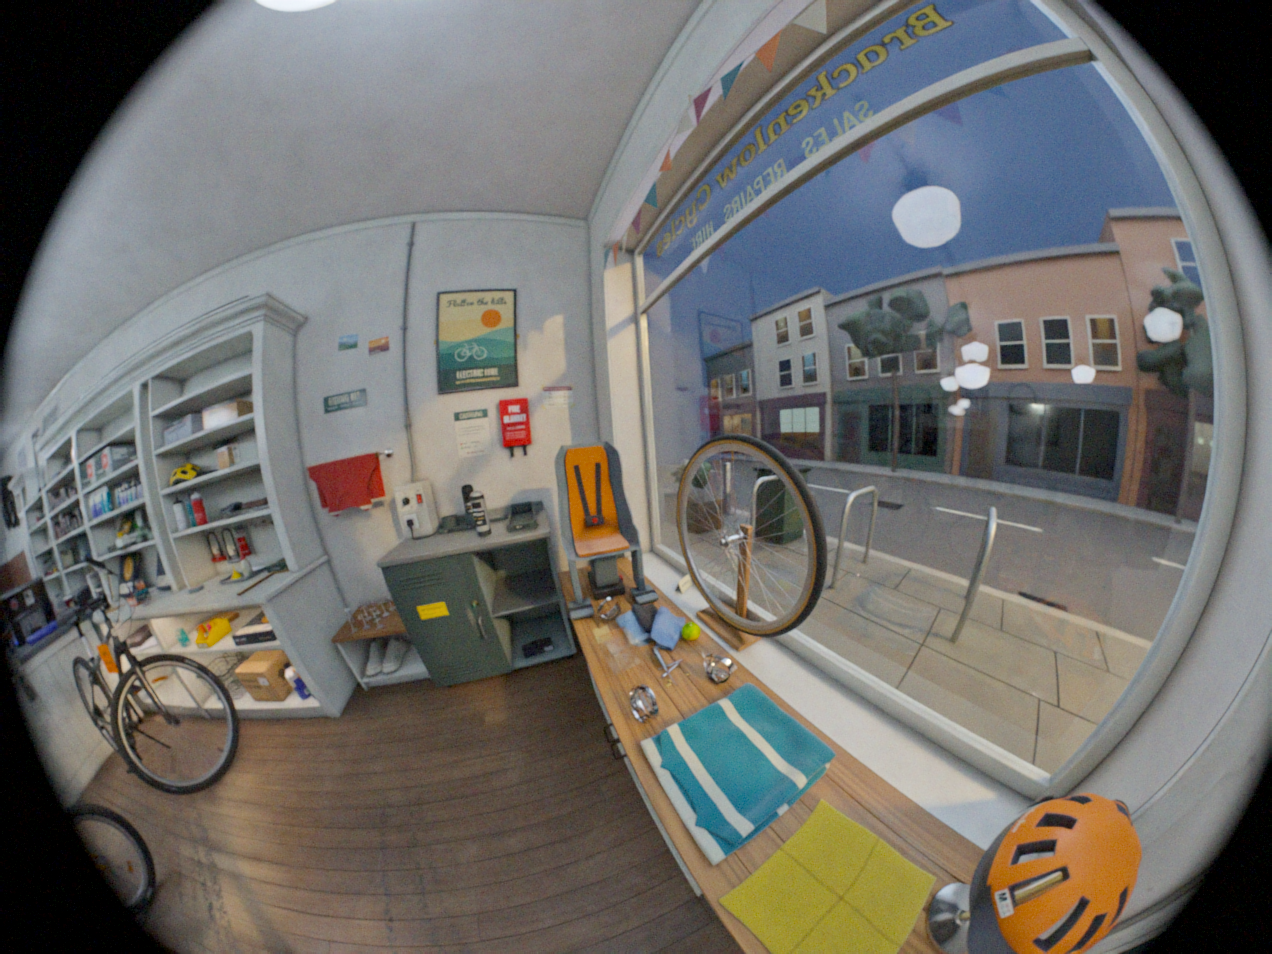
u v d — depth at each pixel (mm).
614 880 409
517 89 371
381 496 1134
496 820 552
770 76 247
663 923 281
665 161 548
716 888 208
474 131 509
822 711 535
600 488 1324
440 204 870
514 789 687
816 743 425
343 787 432
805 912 136
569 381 1607
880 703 487
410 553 982
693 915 299
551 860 452
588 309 1551
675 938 236
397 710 911
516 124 544
